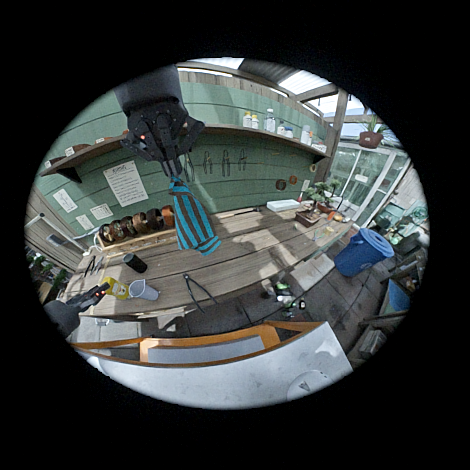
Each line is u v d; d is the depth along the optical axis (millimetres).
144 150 100
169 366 137
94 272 360
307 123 430
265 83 440
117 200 461
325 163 807
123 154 316
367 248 698
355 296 760
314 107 701
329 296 871
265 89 239
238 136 457
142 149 97
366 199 963
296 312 816
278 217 770
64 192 239
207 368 140
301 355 145
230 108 314
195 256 498
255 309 906
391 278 593
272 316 824
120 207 497
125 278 370
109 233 447
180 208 203
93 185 328
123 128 226
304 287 1037
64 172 165
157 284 371
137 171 413
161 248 536
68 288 235
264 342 510
